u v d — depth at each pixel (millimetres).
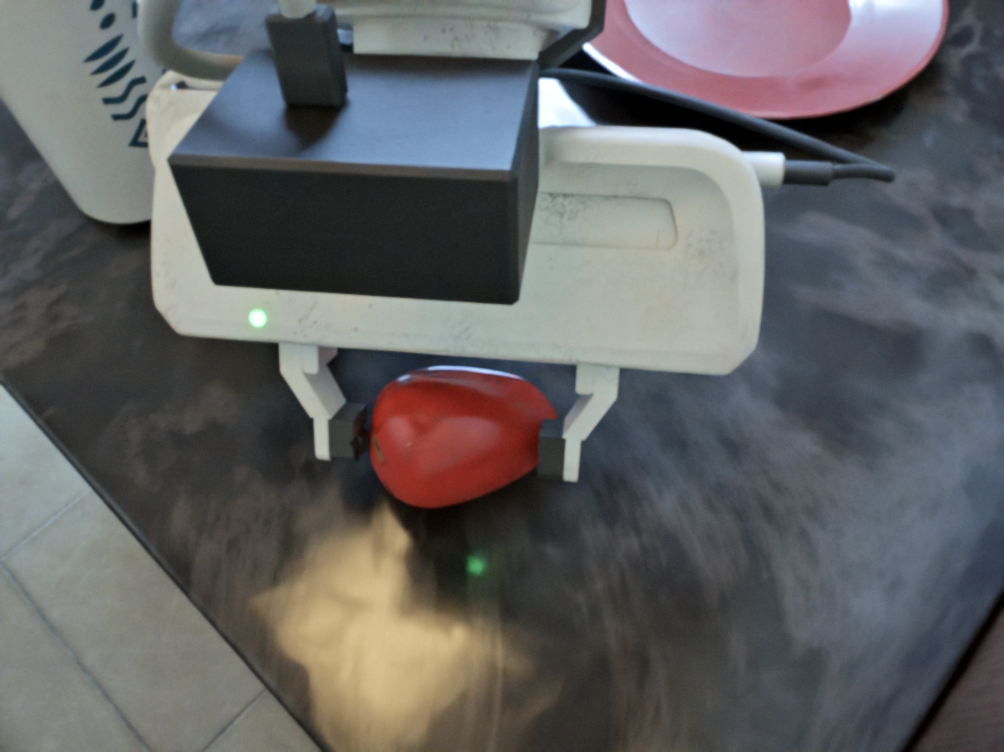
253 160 146
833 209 390
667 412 337
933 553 308
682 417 336
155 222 261
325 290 165
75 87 309
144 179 358
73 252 377
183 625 1191
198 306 267
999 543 310
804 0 455
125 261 374
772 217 387
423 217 149
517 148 146
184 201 153
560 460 279
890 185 397
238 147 148
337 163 144
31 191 395
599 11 226
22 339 354
